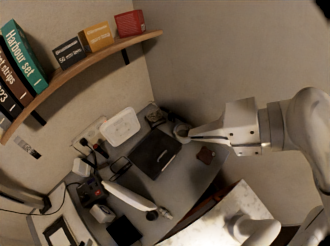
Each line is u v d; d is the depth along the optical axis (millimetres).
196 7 249
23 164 360
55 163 520
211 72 402
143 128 732
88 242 209
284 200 378
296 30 80
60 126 468
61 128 477
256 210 372
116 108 674
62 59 251
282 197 389
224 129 155
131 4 373
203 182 488
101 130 539
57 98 402
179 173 536
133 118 620
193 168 538
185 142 615
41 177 470
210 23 266
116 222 421
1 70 103
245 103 146
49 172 506
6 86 138
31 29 177
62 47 230
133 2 364
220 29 259
